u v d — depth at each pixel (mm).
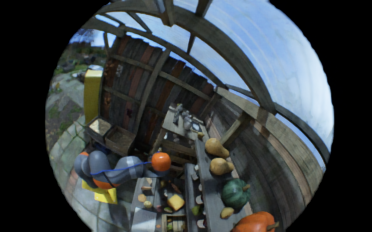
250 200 321
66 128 632
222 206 268
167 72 1107
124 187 1031
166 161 479
